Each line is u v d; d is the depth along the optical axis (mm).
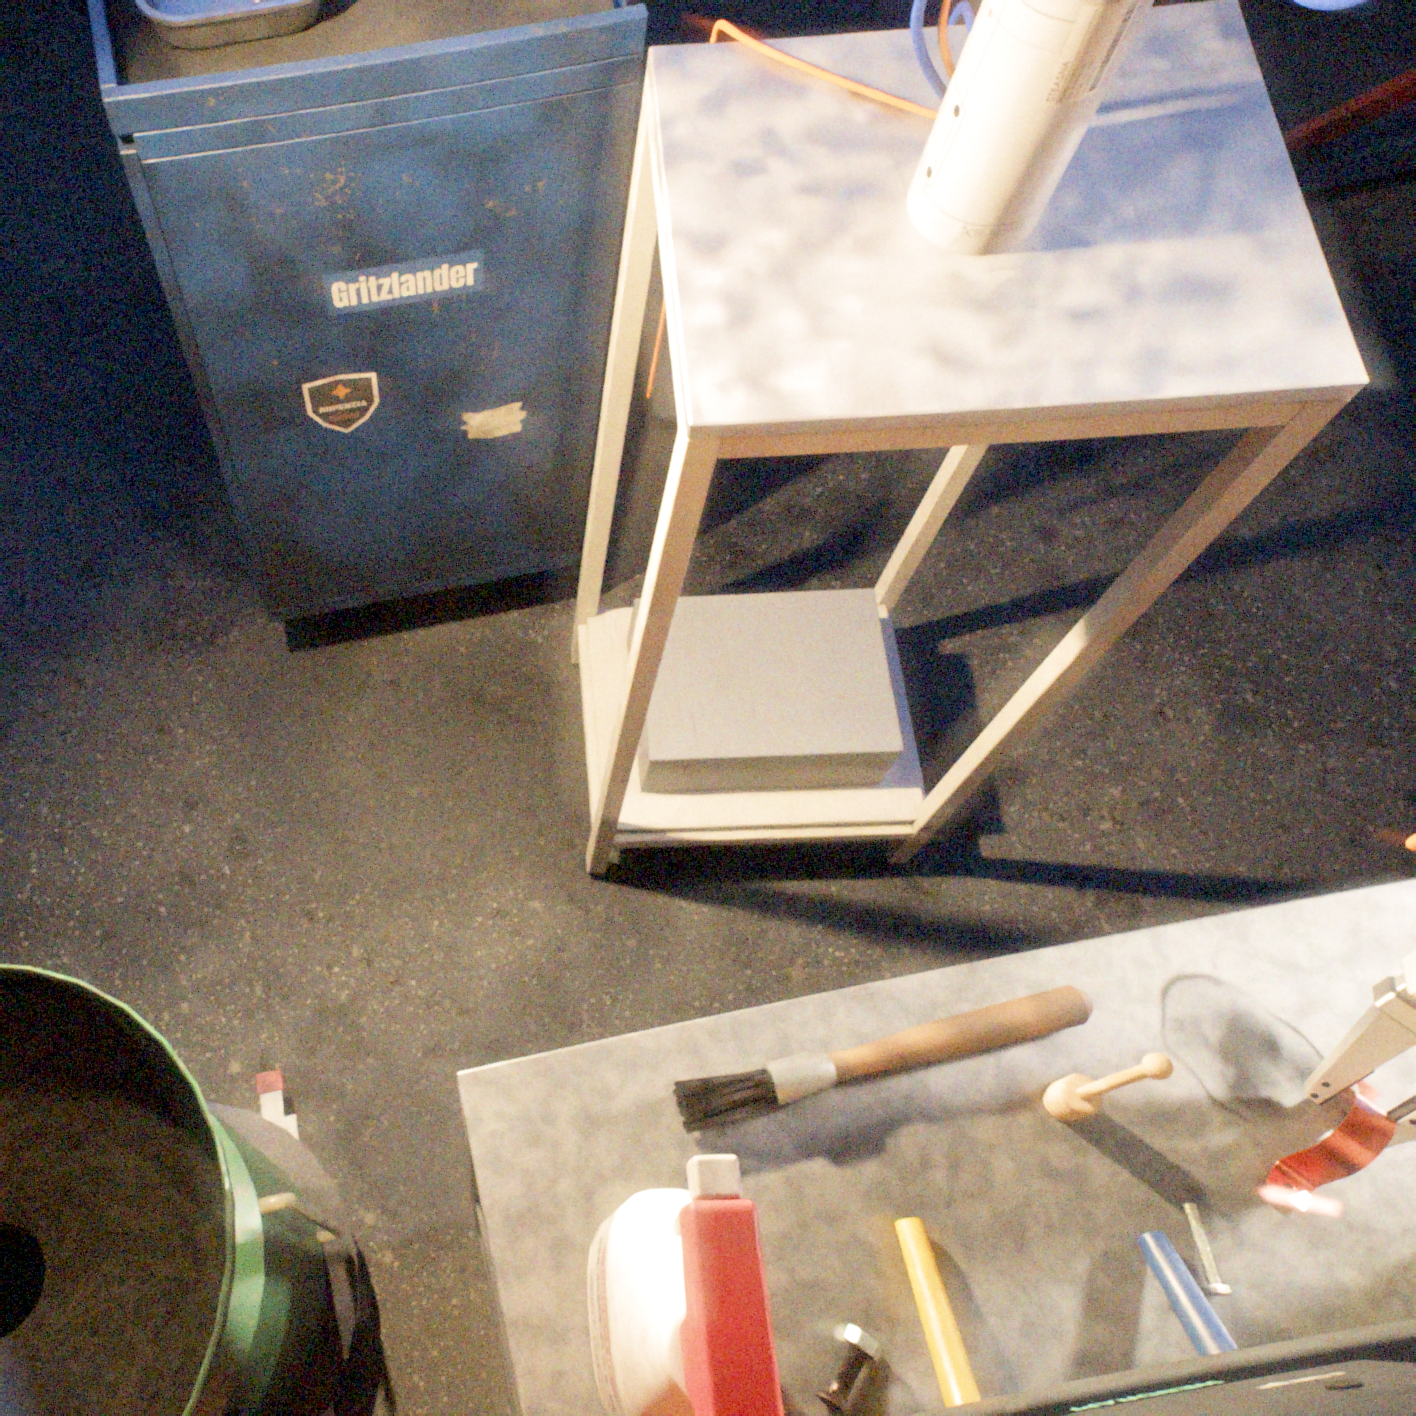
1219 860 1698
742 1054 698
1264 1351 260
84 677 1816
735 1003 1620
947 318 869
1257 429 908
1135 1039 702
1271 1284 655
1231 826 1717
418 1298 1482
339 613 1858
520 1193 669
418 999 1623
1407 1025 639
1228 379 845
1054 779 1745
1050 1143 680
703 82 960
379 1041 1601
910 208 903
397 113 1056
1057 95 784
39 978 849
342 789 1743
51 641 1840
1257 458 909
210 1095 1576
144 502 1938
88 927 1665
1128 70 956
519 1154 677
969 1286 652
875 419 843
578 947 1650
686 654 1542
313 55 1052
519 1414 987
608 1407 590
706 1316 403
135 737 1777
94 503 1937
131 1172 860
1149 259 886
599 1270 576
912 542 1554
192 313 1195
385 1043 1600
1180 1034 703
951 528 1911
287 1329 1128
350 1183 1533
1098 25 747
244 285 1178
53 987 860
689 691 1521
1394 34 2289
